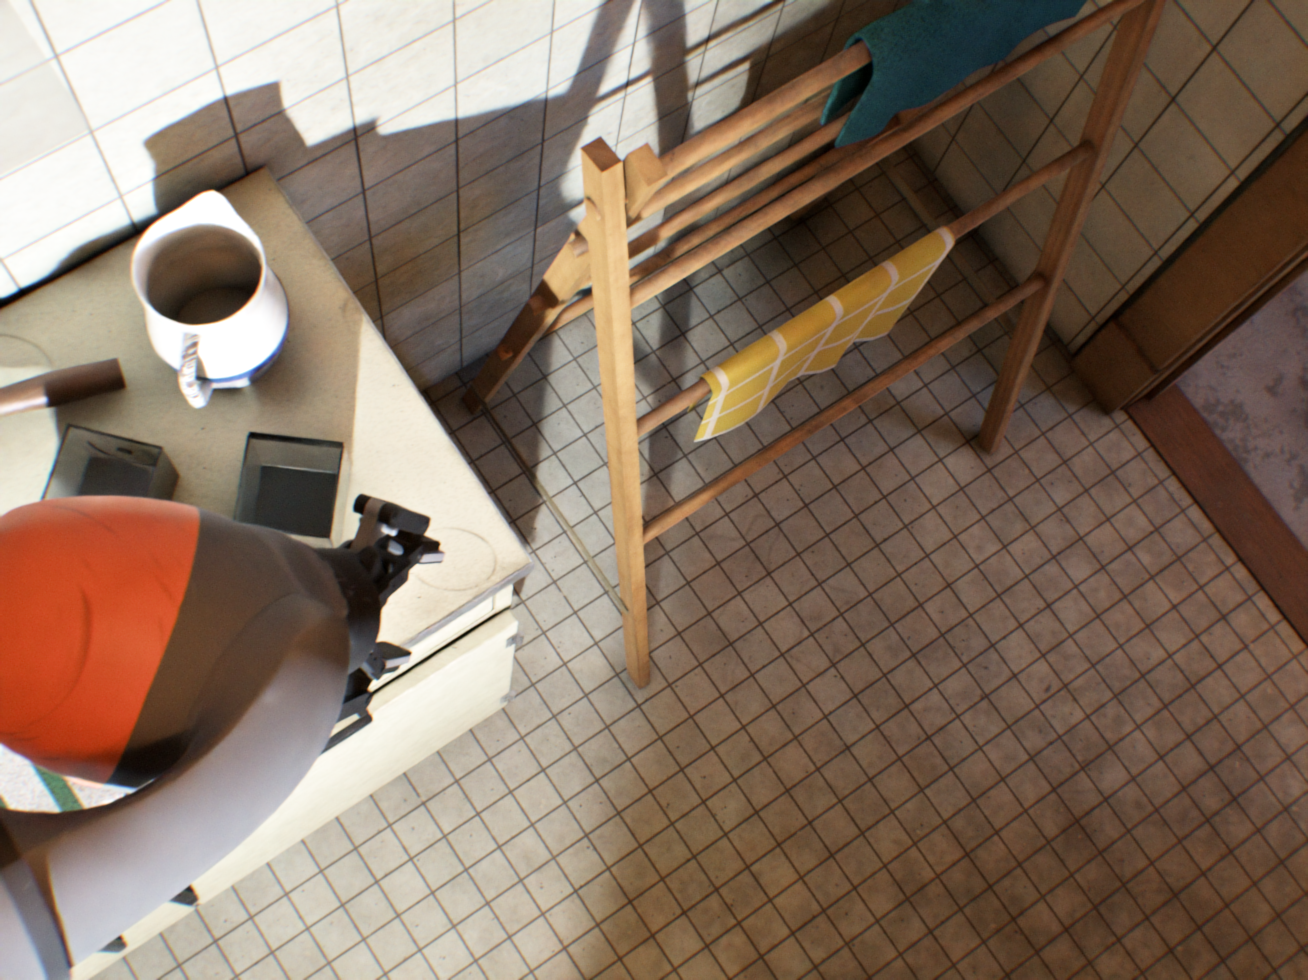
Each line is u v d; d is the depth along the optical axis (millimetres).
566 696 2126
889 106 1345
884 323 1759
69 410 1346
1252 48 1697
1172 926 2124
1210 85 1783
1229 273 1915
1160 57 1829
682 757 2119
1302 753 2210
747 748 2131
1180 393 2339
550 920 2043
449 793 2075
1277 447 2336
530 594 2159
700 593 2184
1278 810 2183
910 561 2228
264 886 2019
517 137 1701
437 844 2055
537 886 2053
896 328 2326
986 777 2154
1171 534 2280
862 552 2225
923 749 2156
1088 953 2103
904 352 2316
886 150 1402
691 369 2274
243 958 1992
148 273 1264
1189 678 2223
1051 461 2292
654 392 2259
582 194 1951
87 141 1240
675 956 2047
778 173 2342
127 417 1350
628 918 2054
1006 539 2252
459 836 2061
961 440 2287
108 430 1345
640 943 2047
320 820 1867
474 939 2027
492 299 2077
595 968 2033
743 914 2071
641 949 2045
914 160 2406
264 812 700
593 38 1609
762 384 1647
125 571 677
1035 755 2170
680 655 2157
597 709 2125
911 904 2096
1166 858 2149
